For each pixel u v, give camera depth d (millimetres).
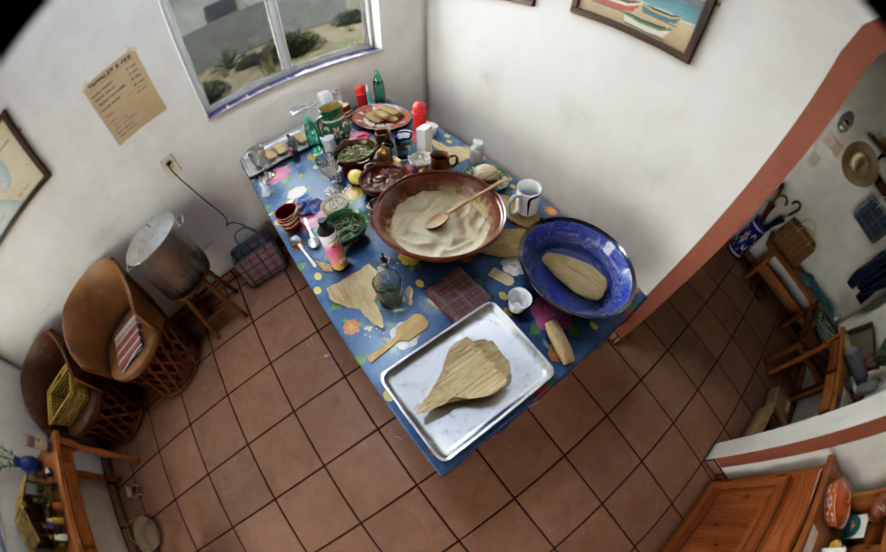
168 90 653
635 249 1237
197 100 801
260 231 1627
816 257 1458
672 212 965
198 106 829
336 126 1080
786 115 372
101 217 806
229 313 1719
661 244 1101
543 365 847
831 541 516
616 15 542
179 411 1477
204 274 1284
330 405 1551
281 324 1703
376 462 1464
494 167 1073
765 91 378
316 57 1072
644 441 1541
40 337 738
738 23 277
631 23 533
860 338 1066
